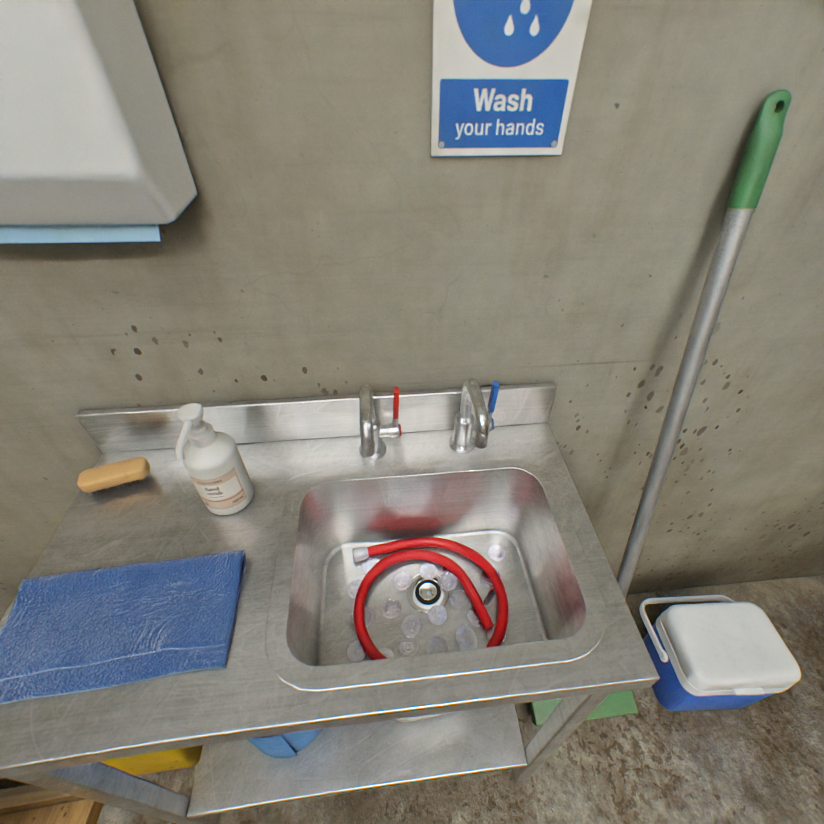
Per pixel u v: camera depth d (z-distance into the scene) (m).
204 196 0.529
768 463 1.041
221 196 0.531
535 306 0.683
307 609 0.666
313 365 0.711
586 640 0.550
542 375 0.779
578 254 0.632
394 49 0.456
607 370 0.788
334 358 0.707
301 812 1.070
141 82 0.406
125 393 0.708
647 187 0.579
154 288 0.598
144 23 0.426
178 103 0.467
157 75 0.438
